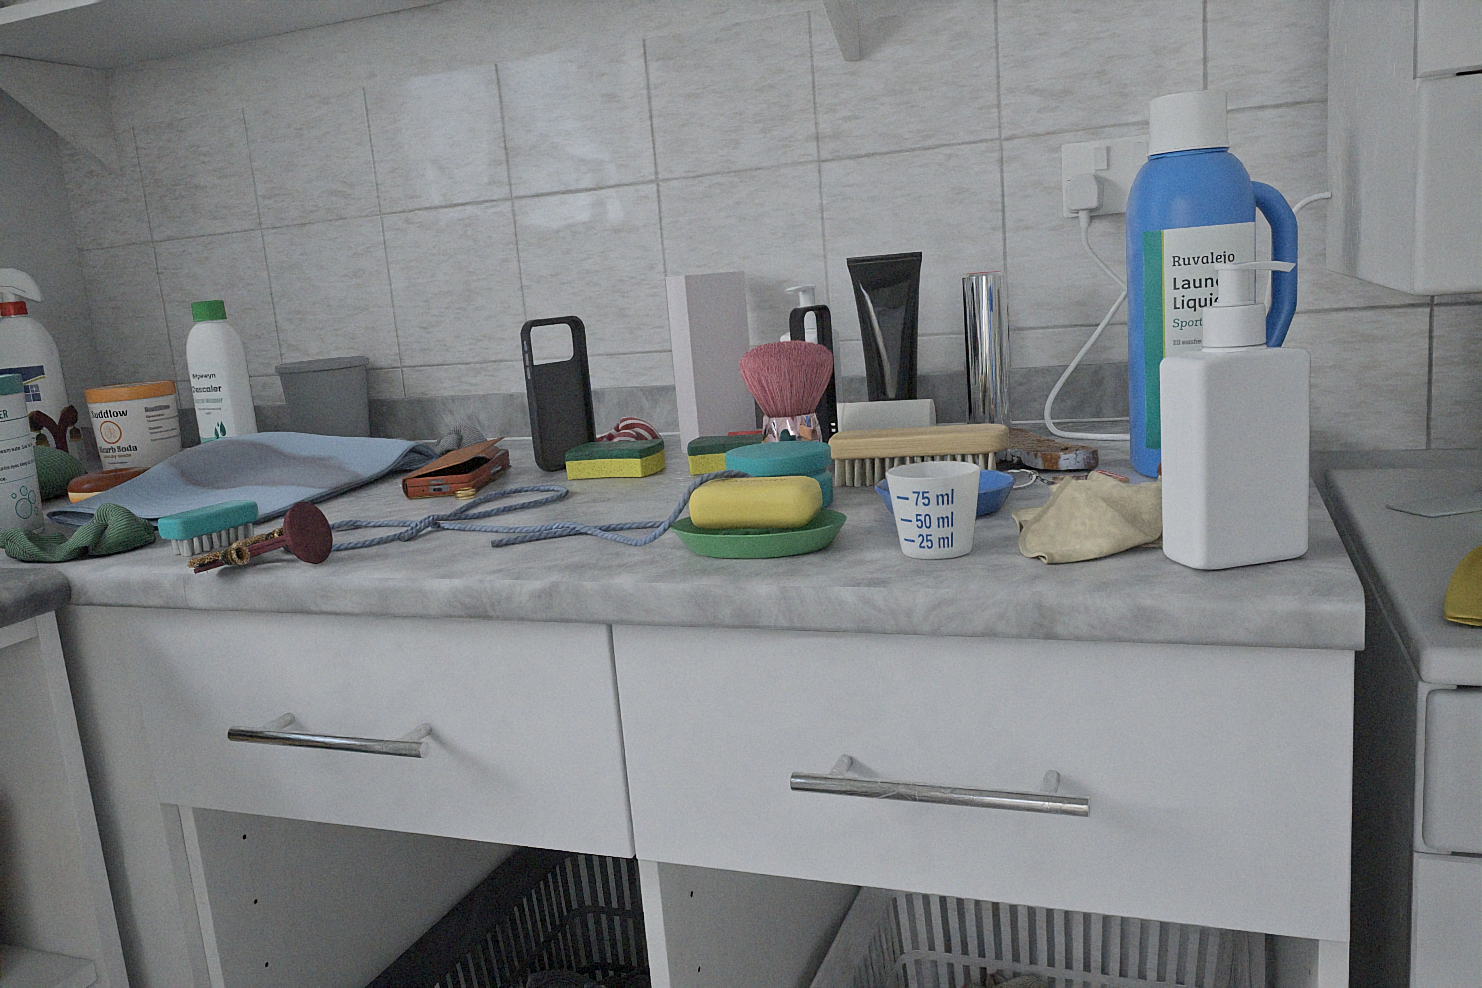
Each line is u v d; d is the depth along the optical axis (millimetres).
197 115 1614
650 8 1353
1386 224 762
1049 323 1262
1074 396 1255
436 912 1333
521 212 1464
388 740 839
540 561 825
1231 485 650
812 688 751
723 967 961
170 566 917
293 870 1125
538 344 1494
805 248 1342
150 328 1725
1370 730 855
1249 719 656
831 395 1162
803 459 900
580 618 777
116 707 997
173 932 1029
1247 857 672
